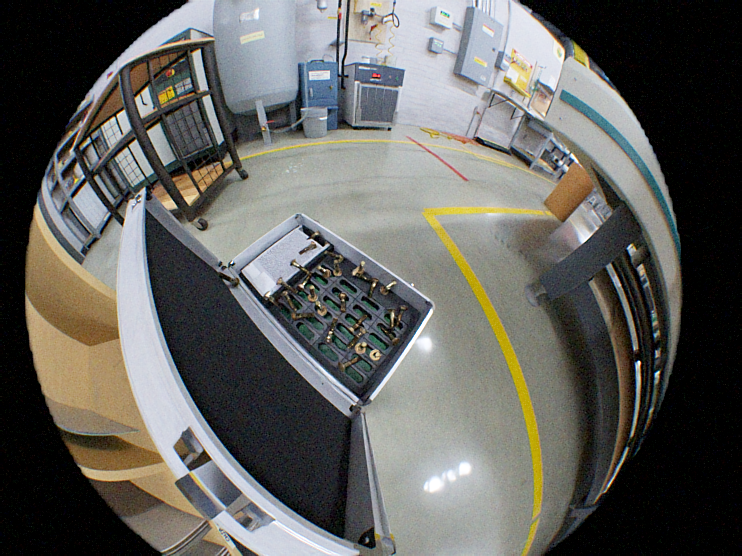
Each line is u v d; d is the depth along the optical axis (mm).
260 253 443
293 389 190
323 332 374
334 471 92
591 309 244
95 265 450
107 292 122
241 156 950
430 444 291
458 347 406
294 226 495
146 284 61
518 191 993
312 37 574
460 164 1038
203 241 539
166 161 682
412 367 381
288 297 392
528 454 232
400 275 503
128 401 158
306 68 691
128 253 74
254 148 1022
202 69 338
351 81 897
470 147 1437
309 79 780
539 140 1681
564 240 763
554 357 378
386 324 389
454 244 583
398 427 313
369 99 994
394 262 525
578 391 294
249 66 468
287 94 788
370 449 124
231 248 525
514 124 1499
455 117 1523
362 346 311
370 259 400
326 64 695
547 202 986
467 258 556
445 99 1298
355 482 85
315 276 467
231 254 512
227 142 555
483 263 552
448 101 1320
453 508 189
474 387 354
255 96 675
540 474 173
